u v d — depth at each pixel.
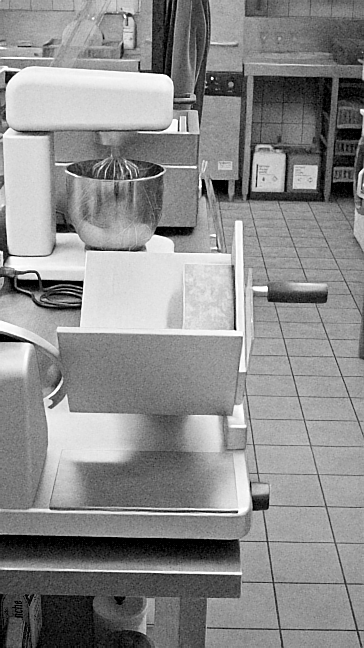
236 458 1.420
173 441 1.463
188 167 2.635
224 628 2.554
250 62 6.360
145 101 2.171
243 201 6.672
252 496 1.346
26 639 1.940
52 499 1.294
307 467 3.342
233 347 1.285
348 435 3.564
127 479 1.346
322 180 7.311
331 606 2.645
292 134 7.245
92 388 1.382
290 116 7.197
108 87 2.162
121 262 1.567
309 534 2.965
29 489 1.272
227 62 6.303
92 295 1.533
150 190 2.242
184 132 2.615
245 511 1.293
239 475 1.375
